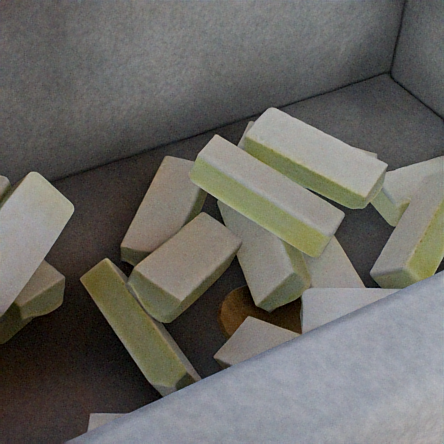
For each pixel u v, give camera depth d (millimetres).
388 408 230
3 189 514
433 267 543
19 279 480
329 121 684
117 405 492
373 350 241
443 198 562
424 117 695
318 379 234
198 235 538
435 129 685
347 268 549
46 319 532
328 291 509
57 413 487
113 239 582
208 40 609
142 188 618
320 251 538
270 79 662
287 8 629
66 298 544
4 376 501
